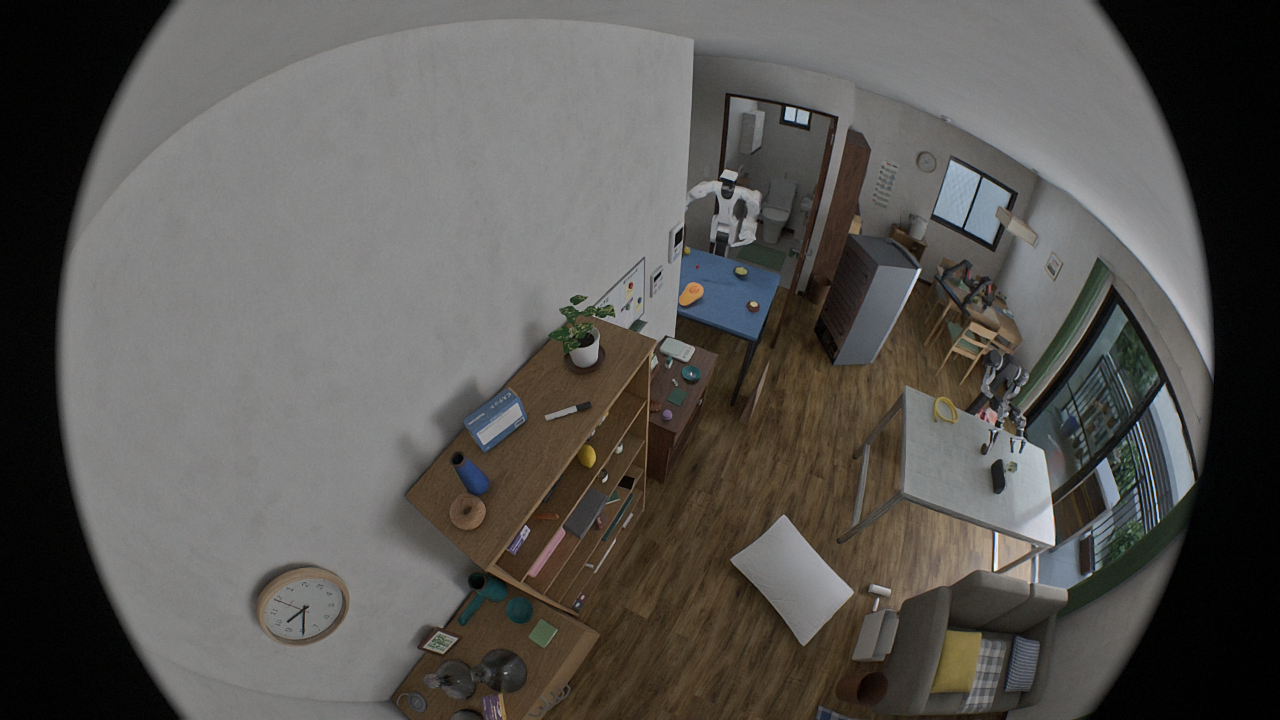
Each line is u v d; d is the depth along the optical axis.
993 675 0.677
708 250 4.104
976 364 3.029
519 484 0.776
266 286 0.338
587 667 1.479
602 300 1.350
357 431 0.579
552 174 0.857
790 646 1.499
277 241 0.334
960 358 3.104
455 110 0.530
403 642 0.799
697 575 1.876
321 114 0.311
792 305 3.698
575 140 0.875
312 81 0.265
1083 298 1.331
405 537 0.766
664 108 1.214
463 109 0.544
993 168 2.581
